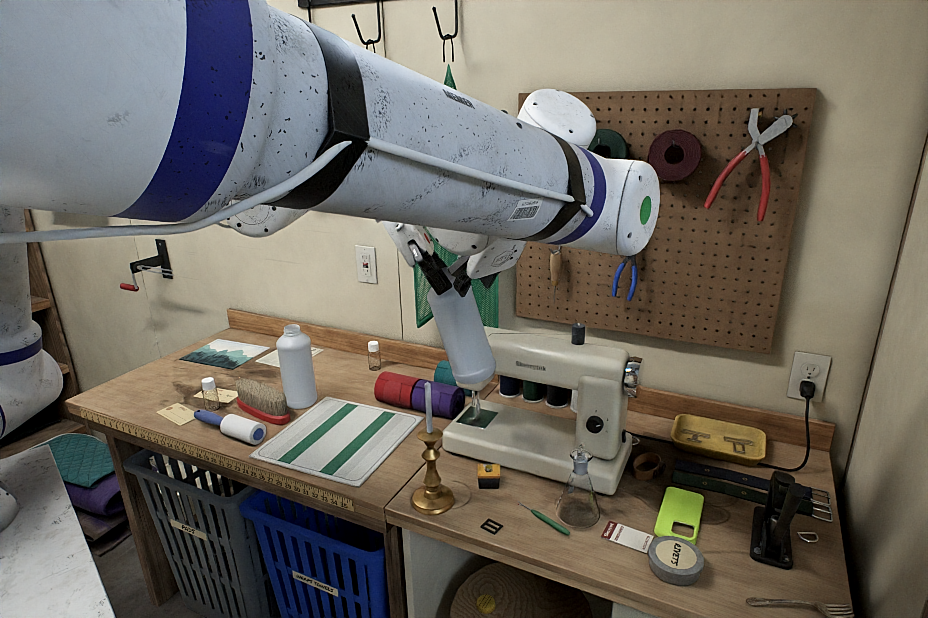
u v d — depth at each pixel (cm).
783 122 112.7
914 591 80.4
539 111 71.7
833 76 111.7
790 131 115.4
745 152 116.9
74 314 257.4
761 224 123.0
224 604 178.7
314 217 179.5
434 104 34.9
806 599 94.9
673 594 96.3
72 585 96.8
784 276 126.7
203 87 21.9
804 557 103.3
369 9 149.4
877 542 101.1
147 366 181.7
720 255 128.6
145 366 181.7
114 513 218.2
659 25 121.8
